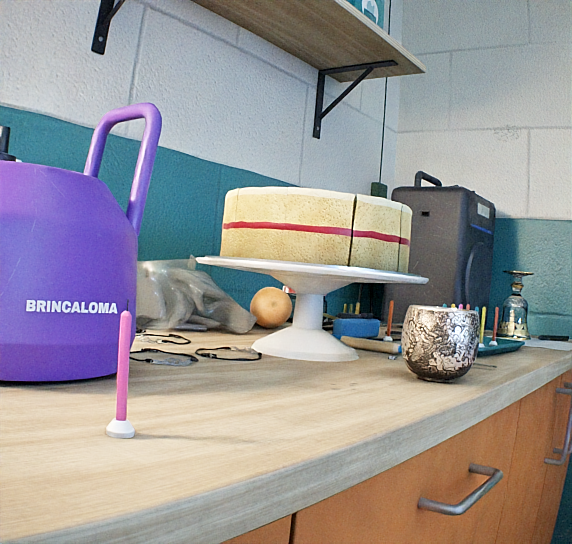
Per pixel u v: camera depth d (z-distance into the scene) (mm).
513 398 594
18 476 203
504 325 1131
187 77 943
